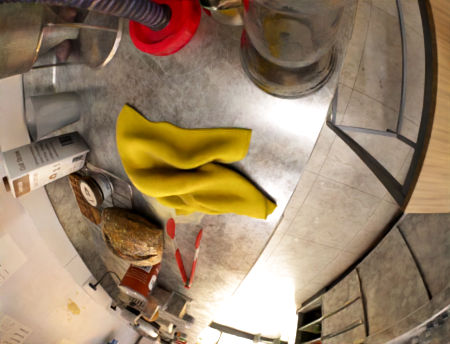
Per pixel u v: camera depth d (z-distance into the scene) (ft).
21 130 0.833
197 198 0.846
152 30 0.603
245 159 0.793
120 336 3.409
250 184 0.795
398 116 2.226
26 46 0.301
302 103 0.618
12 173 0.565
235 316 8.346
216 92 0.707
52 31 0.405
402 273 2.102
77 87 0.960
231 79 0.666
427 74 0.480
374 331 1.852
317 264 4.693
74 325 1.674
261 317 7.527
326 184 3.633
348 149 3.167
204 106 0.749
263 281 5.830
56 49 0.720
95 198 1.043
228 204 0.796
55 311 1.328
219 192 0.830
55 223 1.372
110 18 0.662
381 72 2.298
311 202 3.932
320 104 0.596
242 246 1.039
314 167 3.579
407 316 1.332
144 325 1.956
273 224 0.894
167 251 1.362
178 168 0.903
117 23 0.667
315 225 4.150
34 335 0.765
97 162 1.193
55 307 1.348
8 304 0.580
